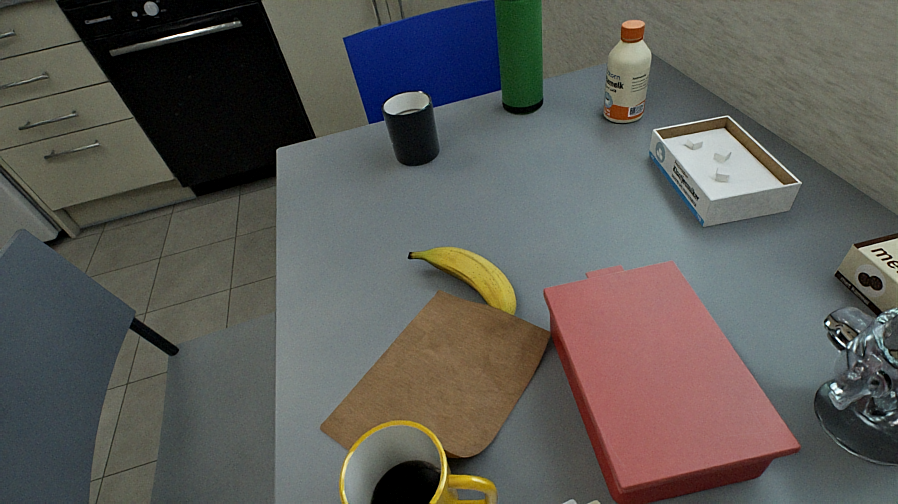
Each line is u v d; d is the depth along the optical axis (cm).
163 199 216.0
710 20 87.4
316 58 187.8
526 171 76.1
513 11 75.8
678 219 64.2
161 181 203.6
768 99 79.9
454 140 85.3
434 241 67.5
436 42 119.2
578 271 60.1
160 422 139.0
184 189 215.5
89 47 164.7
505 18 77.1
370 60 115.8
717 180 64.4
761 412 38.4
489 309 54.9
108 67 170.0
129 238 204.3
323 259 67.9
